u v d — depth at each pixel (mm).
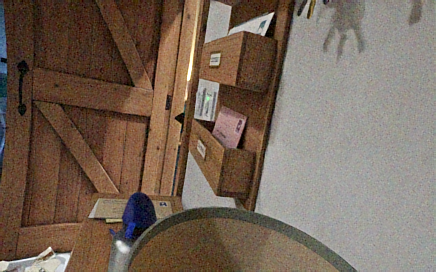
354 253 260
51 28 1571
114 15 1659
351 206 268
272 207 405
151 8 1759
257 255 218
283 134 396
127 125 1844
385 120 243
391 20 251
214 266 221
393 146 234
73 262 573
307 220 327
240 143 517
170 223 179
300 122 360
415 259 212
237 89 564
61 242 1805
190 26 1895
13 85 1538
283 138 395
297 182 353
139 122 1872
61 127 1665
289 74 399
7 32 1491
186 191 977
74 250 606
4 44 2336
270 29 450
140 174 1952
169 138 1990
